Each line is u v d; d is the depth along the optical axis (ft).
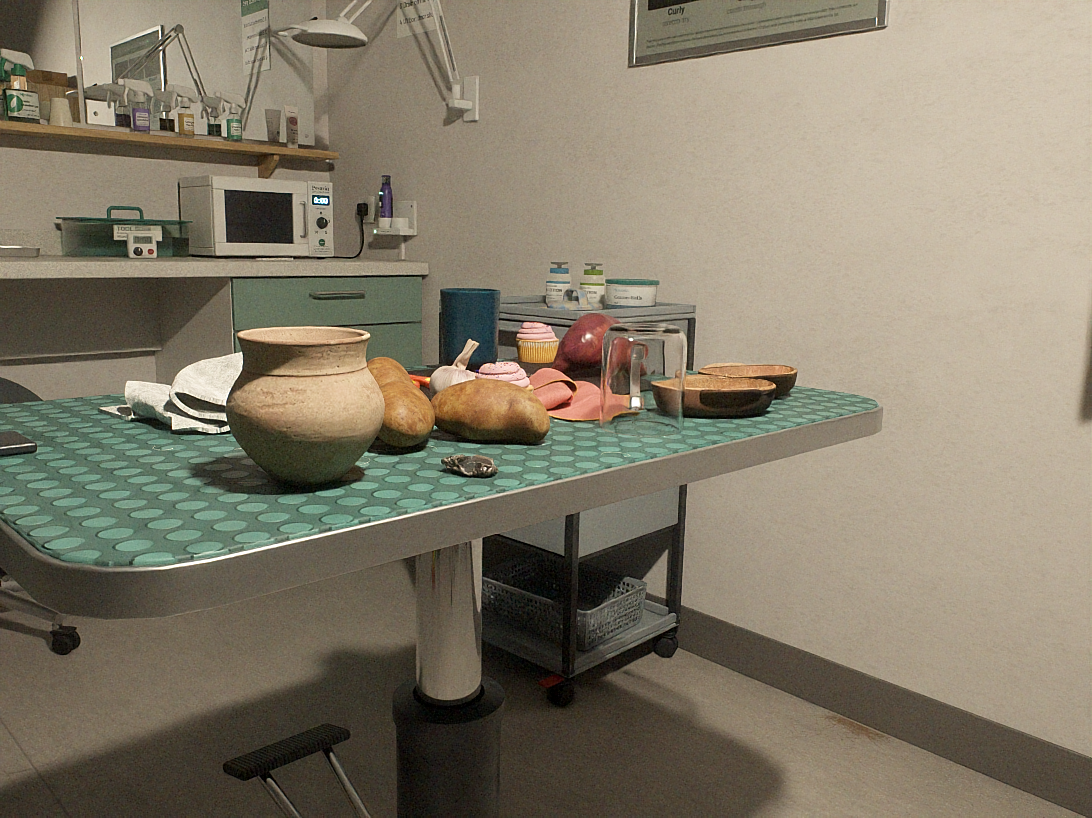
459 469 2.230
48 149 8.424
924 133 5.560
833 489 6.266
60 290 8.488
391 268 8.934
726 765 5.747
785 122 6.222
